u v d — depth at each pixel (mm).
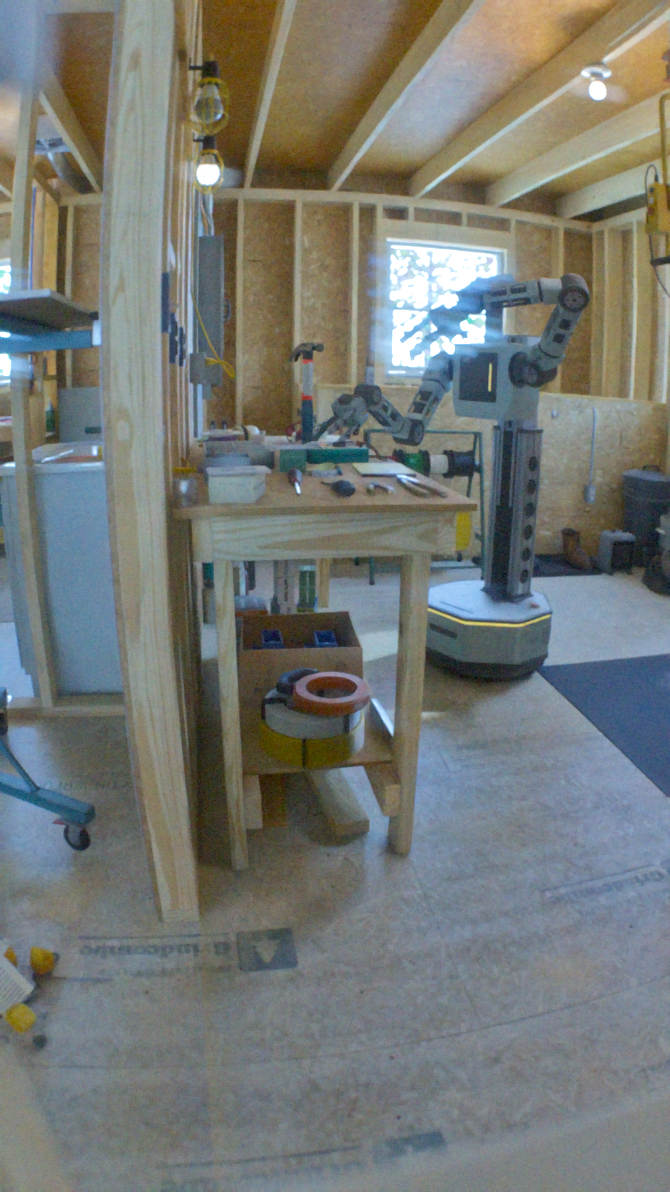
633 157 3498
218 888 1473
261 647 2051
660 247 4171
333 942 1321
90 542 2207
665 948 1236
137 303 1004
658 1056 968
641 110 2662
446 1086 963
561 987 1171
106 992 1143
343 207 4577
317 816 1758
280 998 1168
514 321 5045
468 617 2468
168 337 1283
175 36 1067
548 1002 1136
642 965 1199
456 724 2248
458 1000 1160
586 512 4306
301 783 1908
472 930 1349
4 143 3243
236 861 1530
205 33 2238
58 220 4101
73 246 4244
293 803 1813
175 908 1343
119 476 1078
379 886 1495
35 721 2181
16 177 1699
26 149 1677
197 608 2484
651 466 4073
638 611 3353
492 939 1319
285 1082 975
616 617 3265
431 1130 876
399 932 1350
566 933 1319
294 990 1190
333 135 3654
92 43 2214
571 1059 994
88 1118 859
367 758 1631
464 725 2241
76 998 1116
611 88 2560
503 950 1285
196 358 2191
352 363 4797
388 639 2974
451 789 1881
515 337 2418
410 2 1995
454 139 3614
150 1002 1132
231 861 1569
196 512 1218
